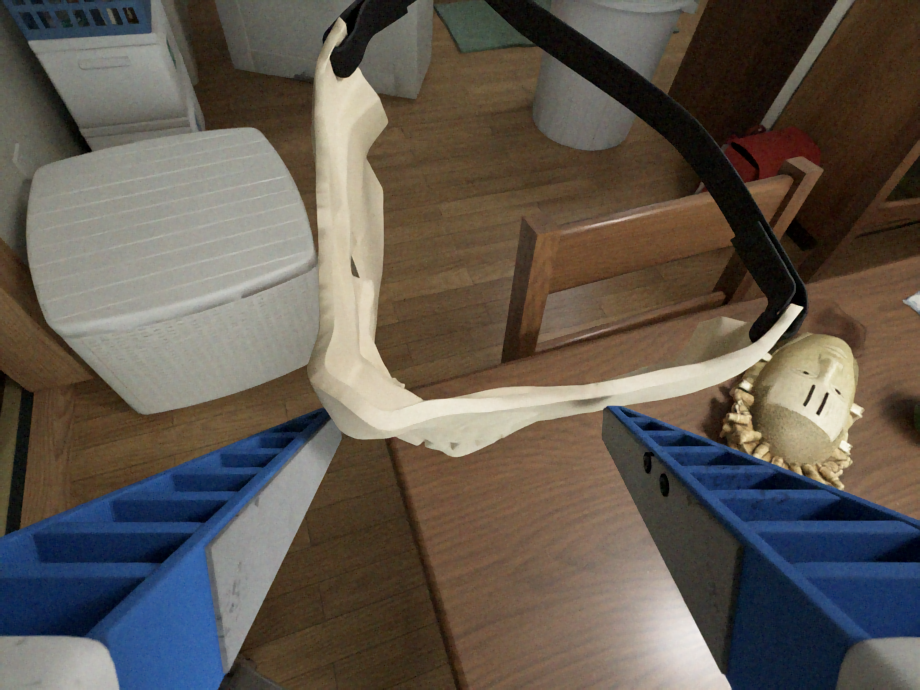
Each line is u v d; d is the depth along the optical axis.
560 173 1.898
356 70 0.202
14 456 1.156
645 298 1.588
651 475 0.112
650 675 0.418
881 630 0.069
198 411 1.253
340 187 0.203
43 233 1.027
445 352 1.412
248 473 0.103
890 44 1.365
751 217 0.167
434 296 1.519
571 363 0.583
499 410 0.139
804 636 0.062
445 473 0.498
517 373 0.569
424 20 1.970
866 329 0.651
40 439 1.179
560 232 0.515
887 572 0.068
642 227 0.569
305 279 1.088
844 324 0.652
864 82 1.444
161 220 1.074
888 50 1.373
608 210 1.805
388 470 1.212
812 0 1.452
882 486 0.531
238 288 0.999
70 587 0.069
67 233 1.032
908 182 1.858
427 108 2.057
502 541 0.467
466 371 1.383
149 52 1.349
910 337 0.650
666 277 1.646
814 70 1.565
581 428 0.538
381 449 1.239
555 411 0.158
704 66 1.931
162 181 1.139
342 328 0.141
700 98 1.983
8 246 1.047
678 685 0.416
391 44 1.918
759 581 0.072
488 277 1.580
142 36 1.316
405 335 1.432
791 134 1.580
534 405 0.143
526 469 0.507
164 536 0.080
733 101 1.848
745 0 1.714
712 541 0.084
